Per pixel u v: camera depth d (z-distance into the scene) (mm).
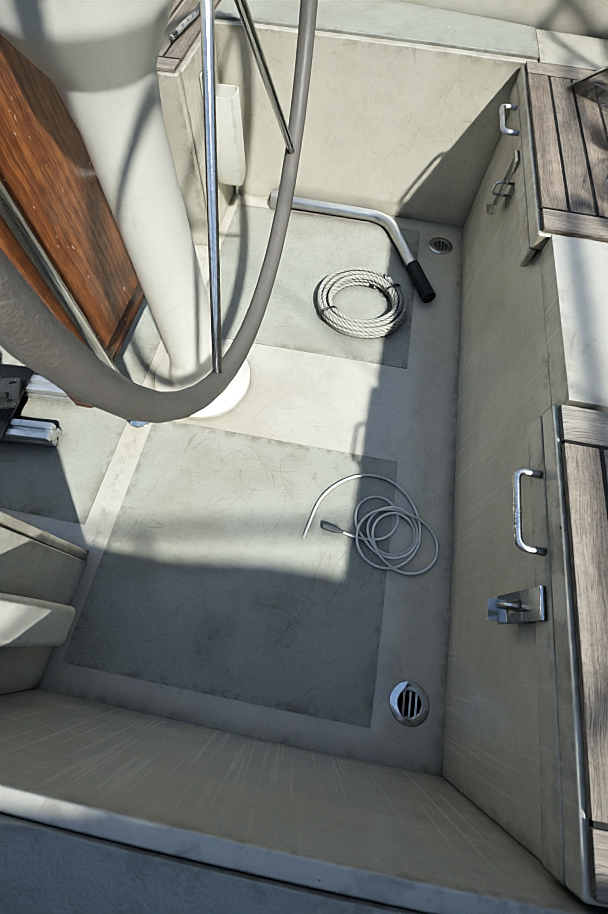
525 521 588
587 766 370
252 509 891
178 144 971
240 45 979
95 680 751
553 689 430
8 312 177
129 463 928
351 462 943
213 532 868
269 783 506
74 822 348
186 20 894
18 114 513
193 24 924
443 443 970
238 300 1132
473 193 1188
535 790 454
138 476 915
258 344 1074
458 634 752
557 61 905
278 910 324
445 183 1178
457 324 1120
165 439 954
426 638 796
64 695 734
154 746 557
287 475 925
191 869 333
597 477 487
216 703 742
